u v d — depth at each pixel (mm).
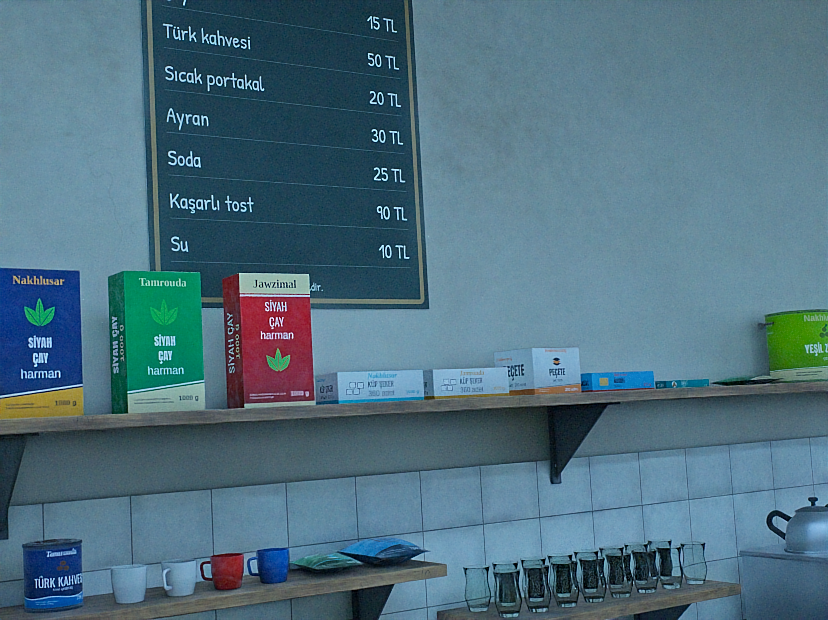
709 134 2913
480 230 2491
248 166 2206
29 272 1808
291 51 2284
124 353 1881
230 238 2169
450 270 2437
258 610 2114
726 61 2977
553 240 2599
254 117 2224
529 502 2474
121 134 2079
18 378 1780
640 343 2708
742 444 2845
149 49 2123
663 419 2722
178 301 1935
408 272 2377
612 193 2712
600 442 2610
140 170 2091
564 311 2594
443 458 2377
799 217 3067
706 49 2941
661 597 2332
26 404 1783
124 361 1881
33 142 1992
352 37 2364
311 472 2211
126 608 1786
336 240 2293
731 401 2852
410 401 2054
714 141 2920
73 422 1730
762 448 2882
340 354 2273
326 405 1963
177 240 2112
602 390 2434
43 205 1989
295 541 2168
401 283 2364
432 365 2387
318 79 2310
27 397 1785
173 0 2159
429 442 2362
